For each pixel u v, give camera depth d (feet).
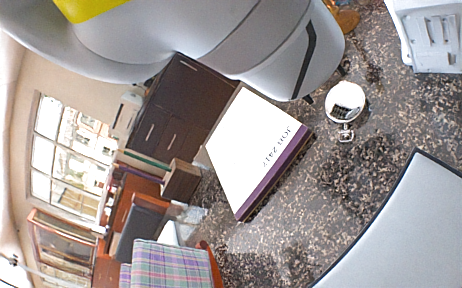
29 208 5.502
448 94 0.291
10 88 3.436
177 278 0.617
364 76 0.567
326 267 0.445
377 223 0.352
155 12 0.184
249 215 0.801
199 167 1.406
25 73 3.779
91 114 5.478
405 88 0.421
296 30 0.226
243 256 0.725
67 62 0.246
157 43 0.251
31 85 4.063
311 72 0.334
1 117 3.356
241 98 1.199
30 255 6.257
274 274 0.572
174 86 4.873
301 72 0.305
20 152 4.618
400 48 0.452
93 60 0.245
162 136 5.335
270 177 0.740
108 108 5.648
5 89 3.163
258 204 0.784
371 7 0.591
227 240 0.847
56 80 4.476
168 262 0.653
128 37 0.218
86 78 4.936
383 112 0.474
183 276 0.639
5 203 4.310
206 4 0.180
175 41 0.242
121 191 5.339
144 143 5.222
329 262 0.446
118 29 0.200
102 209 7.056
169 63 4.566
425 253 0.222
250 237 0.743
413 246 0.253
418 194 0.289
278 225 0.659
